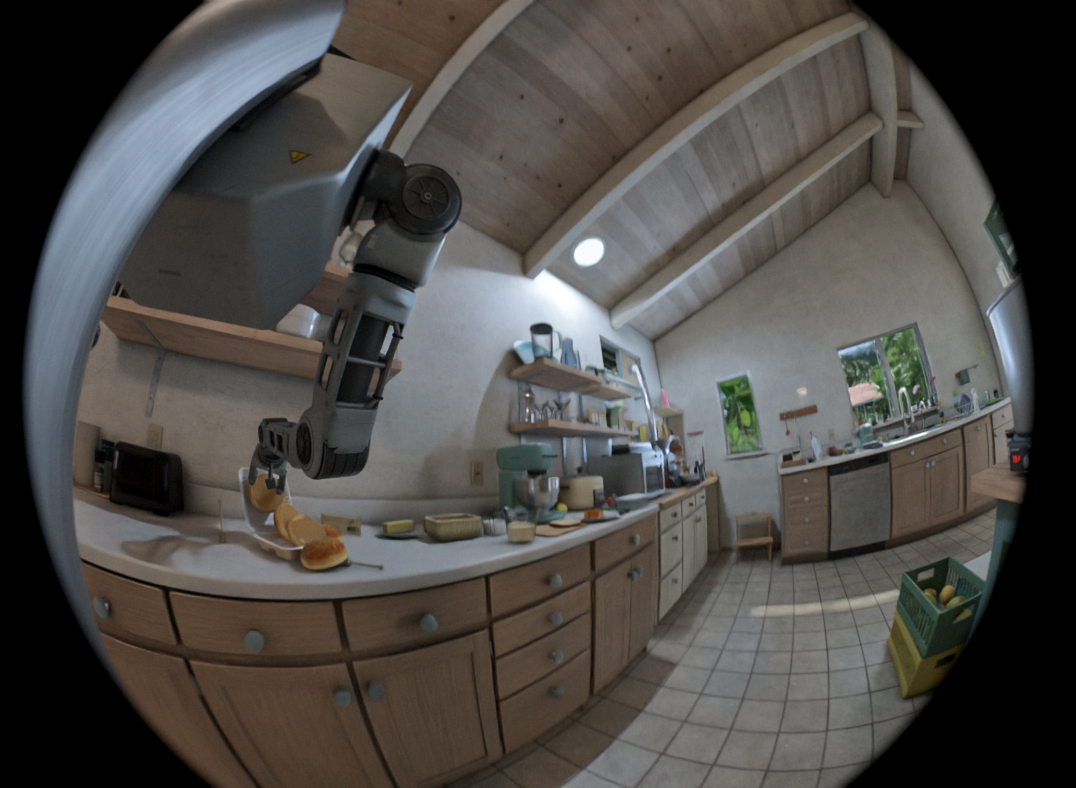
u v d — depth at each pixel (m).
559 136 1.314
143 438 0.397
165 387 0.499
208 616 0.198
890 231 1.207
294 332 0.695
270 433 0.424
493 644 0.596
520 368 1.625
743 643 0.923
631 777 0.329
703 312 3.180
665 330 3.481
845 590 0.857
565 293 2.377
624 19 0.627
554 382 1.814
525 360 1.687
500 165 1.427
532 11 0.599
